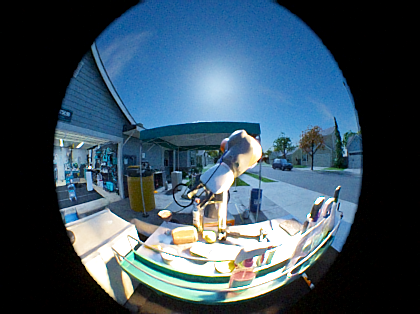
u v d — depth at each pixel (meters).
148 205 2.582
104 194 2.693
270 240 0.414
